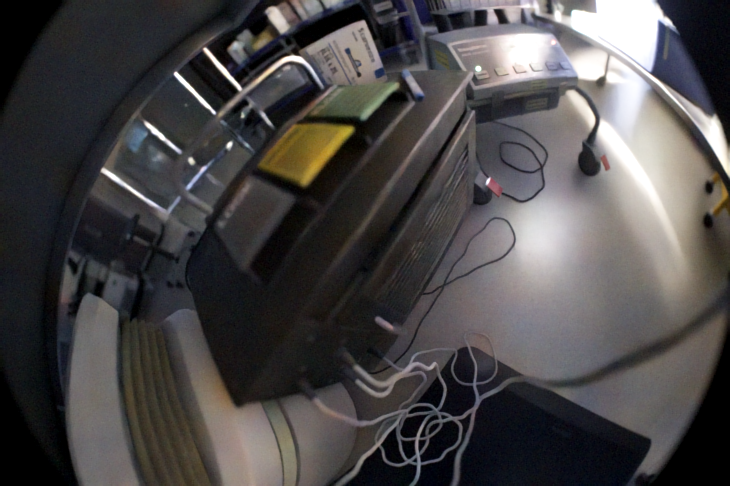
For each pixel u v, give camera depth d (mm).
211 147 721
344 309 233
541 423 244
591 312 302
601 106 445
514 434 264
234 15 166
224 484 112
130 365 164
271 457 177
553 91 317
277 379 183
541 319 373
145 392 154
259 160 245
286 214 215
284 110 1925
